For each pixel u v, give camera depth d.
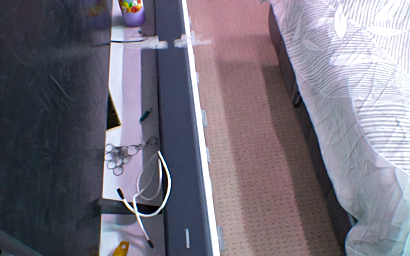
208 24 2.608
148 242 0.733
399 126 1.320
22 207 0.414
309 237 1.707
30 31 0.492
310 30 1.753
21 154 0.426
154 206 0.784
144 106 0.959
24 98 0.451
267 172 1.911
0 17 0.416
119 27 1.146
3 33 0.418
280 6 2.125
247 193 1.846
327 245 1.684
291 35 1.982
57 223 0.504
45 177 0.484
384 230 1.217
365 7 1.692
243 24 2.596
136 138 0.901
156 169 0.849
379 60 1.497
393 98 1.386
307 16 1.787
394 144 1.292
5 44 0.420
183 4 1.202
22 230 0.407
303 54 1.857
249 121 2.104
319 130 1.640
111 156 0.870
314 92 1.727
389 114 1.355
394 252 1.234
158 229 0.766
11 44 0.434
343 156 1.494
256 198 1.829
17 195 0.406
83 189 0.630
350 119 1.428
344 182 1.463
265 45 2.464
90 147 0.700
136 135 0.906
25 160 0.434
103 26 0.939
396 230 1.189
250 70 2.336
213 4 2.738
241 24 2.596
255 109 2.153
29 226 0.424
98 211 0.702
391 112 1.357
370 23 1.636
